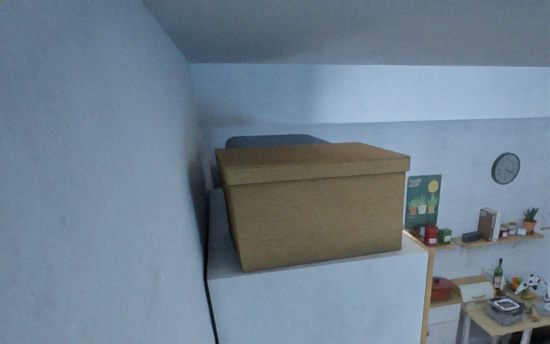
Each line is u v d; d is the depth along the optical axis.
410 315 1.097
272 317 0.967
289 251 0.925
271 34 0.935
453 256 3.415
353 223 0.952
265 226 0.879
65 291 0.191
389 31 0.905
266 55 1.436
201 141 1.826
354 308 1.029
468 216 3.278
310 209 0.898
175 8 0.646
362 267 0.981
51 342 0.171
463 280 3.457
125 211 0.323
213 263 0.964
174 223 0.585
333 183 0.891
